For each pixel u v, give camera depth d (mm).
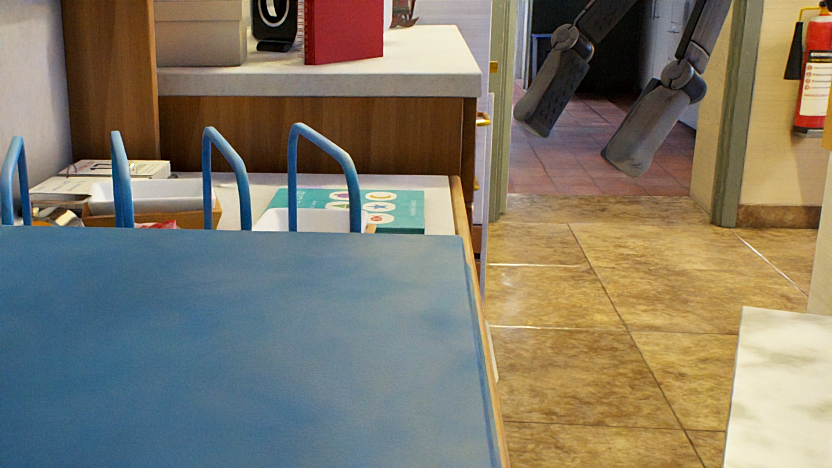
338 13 1301
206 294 275
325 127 1215
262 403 206
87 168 1118
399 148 1210
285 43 1484
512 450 2122
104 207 852
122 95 1175
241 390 212
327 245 322
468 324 249
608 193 4481
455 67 1235
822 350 846
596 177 4819
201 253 315
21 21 1041
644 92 373
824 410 733
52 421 199
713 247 3610
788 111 3736
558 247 3637
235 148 1238
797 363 820
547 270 3366
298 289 278
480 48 2162
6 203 458
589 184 4670
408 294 273
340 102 1203
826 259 2699
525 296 3105
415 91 1187
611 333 2784
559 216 4085
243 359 229
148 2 1142
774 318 924
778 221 3852
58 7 1145
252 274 292
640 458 2079
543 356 2628
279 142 1228
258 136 1229
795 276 3265
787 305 2992
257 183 1145
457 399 206
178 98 1229
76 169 1093
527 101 408
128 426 196
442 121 1193
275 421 197
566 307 3000
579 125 6379
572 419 2262
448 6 2146
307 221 811
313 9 1264
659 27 6851
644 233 3809
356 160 1221
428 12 2155
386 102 1196
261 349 235
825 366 813
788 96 3720
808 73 3586
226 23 1270
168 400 208
